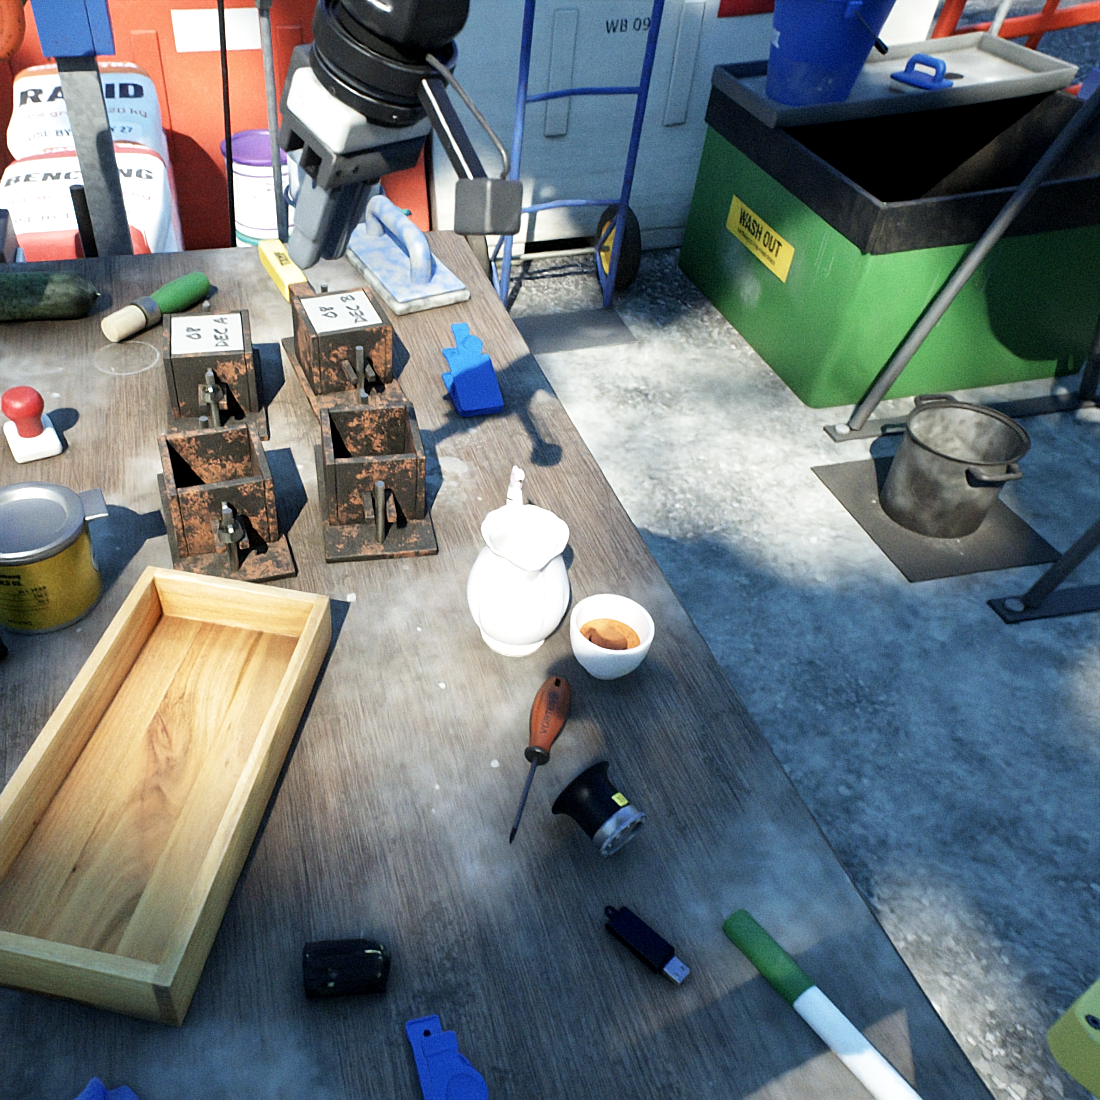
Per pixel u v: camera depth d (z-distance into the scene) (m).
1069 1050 0.453
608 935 0.632
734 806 0.703
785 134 2.575
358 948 0.599
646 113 3.076
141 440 1.014
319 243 0.556
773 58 2.678
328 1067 0.573
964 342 2.566
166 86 2.749
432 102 0.470
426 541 0.892
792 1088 0.572
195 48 2.710
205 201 2.909
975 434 2.258
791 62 2.630
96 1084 0.550
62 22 1.321
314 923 0.634
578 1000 0.602
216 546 0.827
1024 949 1.553
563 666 0.795
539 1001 0.601
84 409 1.052
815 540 2.227
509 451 1.008
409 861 0.667
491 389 1.061
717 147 2.885
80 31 1.331
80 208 1.503
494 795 0.705
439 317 1.208
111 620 0.827
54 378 1.095
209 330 1.023
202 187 2.901
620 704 0.767
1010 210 2.194
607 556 0.892
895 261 2.360
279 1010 0.595
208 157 2.874
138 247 1.867
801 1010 0.591
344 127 0.481
